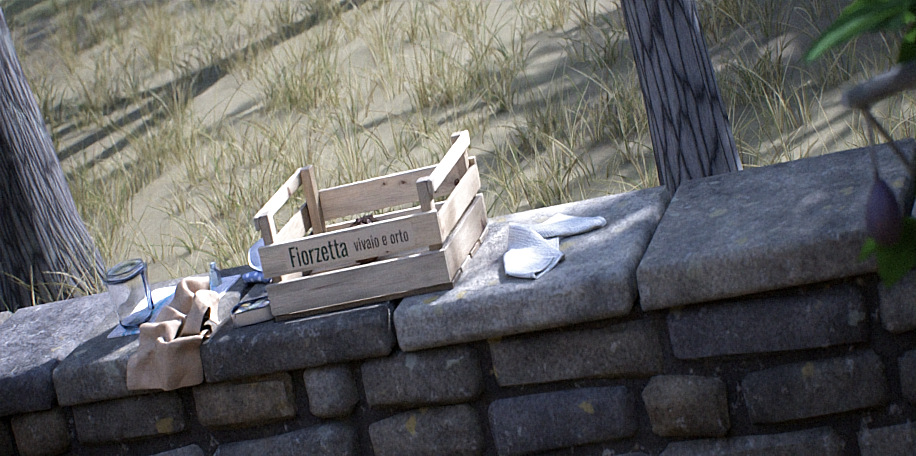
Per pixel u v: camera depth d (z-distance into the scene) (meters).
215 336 4.134
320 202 4.303
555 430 3.920
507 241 4.114
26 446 4.360
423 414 4.017
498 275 3.941
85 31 13.140
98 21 12.819
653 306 3.745
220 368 4.107
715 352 3.754
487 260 4.044
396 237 3.948
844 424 3.728
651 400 3.805
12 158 7.479
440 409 4.003
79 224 7.718
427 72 8.988
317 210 4.286
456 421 3.978
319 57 9.528
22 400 4.310
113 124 9.451
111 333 4.361
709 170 5.185
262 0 11.710
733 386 3.784
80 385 4.244
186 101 10.007
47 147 7.641
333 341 3.996
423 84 8.742
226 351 4.090
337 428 4.077
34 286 7.536
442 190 4.211
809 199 3.787
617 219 4.027
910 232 2.259
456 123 7.964
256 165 7.981
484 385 3.965
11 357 4.441
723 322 3.732
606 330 3.838
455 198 4.027
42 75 12.239
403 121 8.298
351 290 4.011
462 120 8.125
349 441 4.074
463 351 3.935
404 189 4.237
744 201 3.890
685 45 5.098
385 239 3.957
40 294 7.538
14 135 7.485
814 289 3.675
